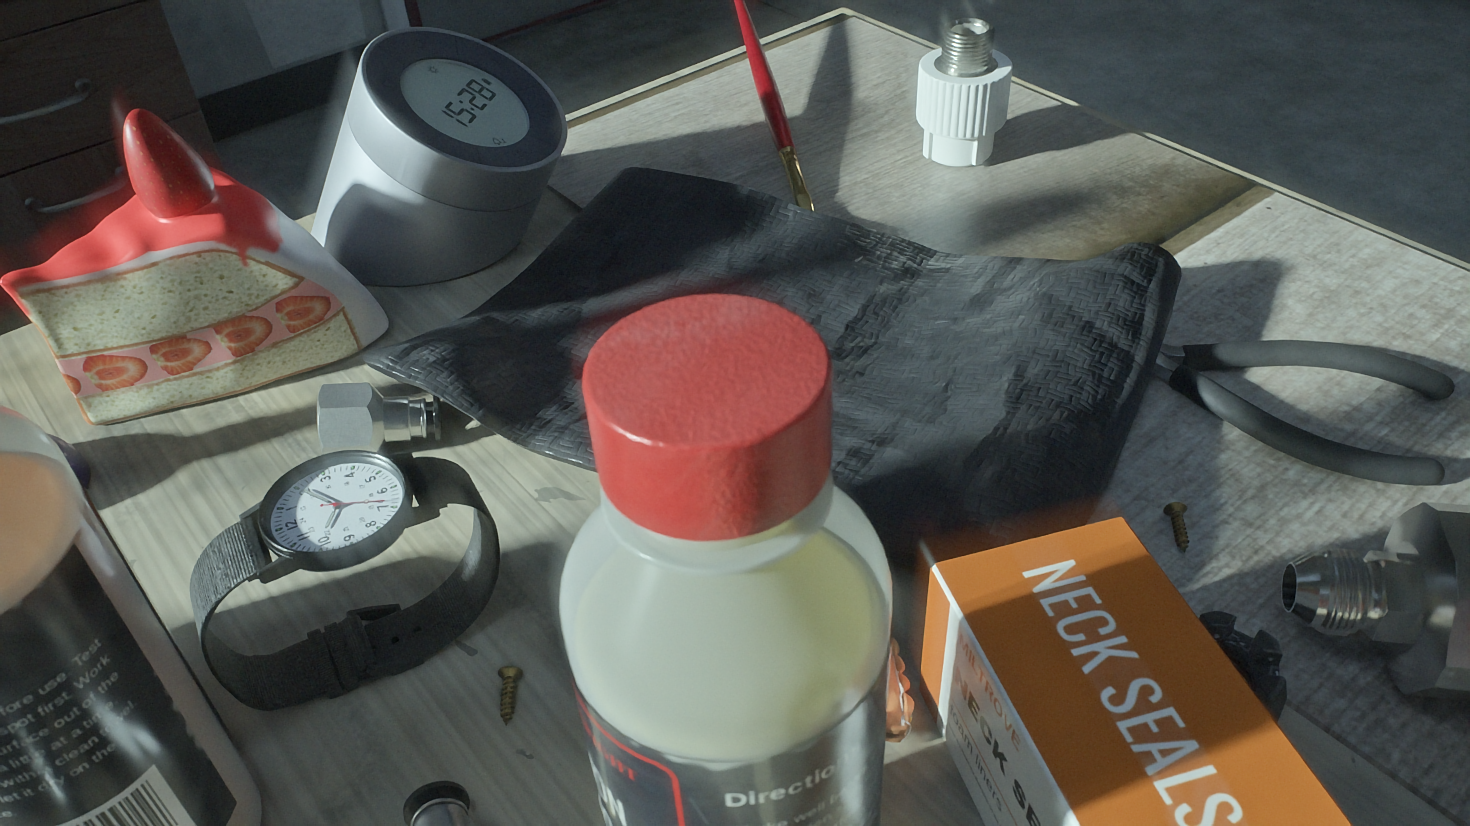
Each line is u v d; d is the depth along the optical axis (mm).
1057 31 2716
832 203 492
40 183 1691
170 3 2327
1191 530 347
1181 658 255
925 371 393
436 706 317
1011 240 465
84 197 1696
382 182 433
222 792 269
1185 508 347
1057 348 378
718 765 175
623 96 580
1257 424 369
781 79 580
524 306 444
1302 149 2268
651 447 148
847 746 185
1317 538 342
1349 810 281
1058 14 2785
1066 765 237
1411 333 409
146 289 382
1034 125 533
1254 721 243
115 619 228
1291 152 2262
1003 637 262
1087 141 520
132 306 384
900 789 291
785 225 470
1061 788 234
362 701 319
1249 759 236
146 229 380
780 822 188
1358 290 429
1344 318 417
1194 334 415
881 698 190
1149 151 510
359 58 2623
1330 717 297
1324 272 438
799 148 528
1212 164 505
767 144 532
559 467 384
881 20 2810
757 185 506
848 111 552
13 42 1582
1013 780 256
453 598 335
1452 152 2232
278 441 401
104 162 1732
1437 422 375
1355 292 428
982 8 2833
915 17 2813
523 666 325
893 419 369
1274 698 286
